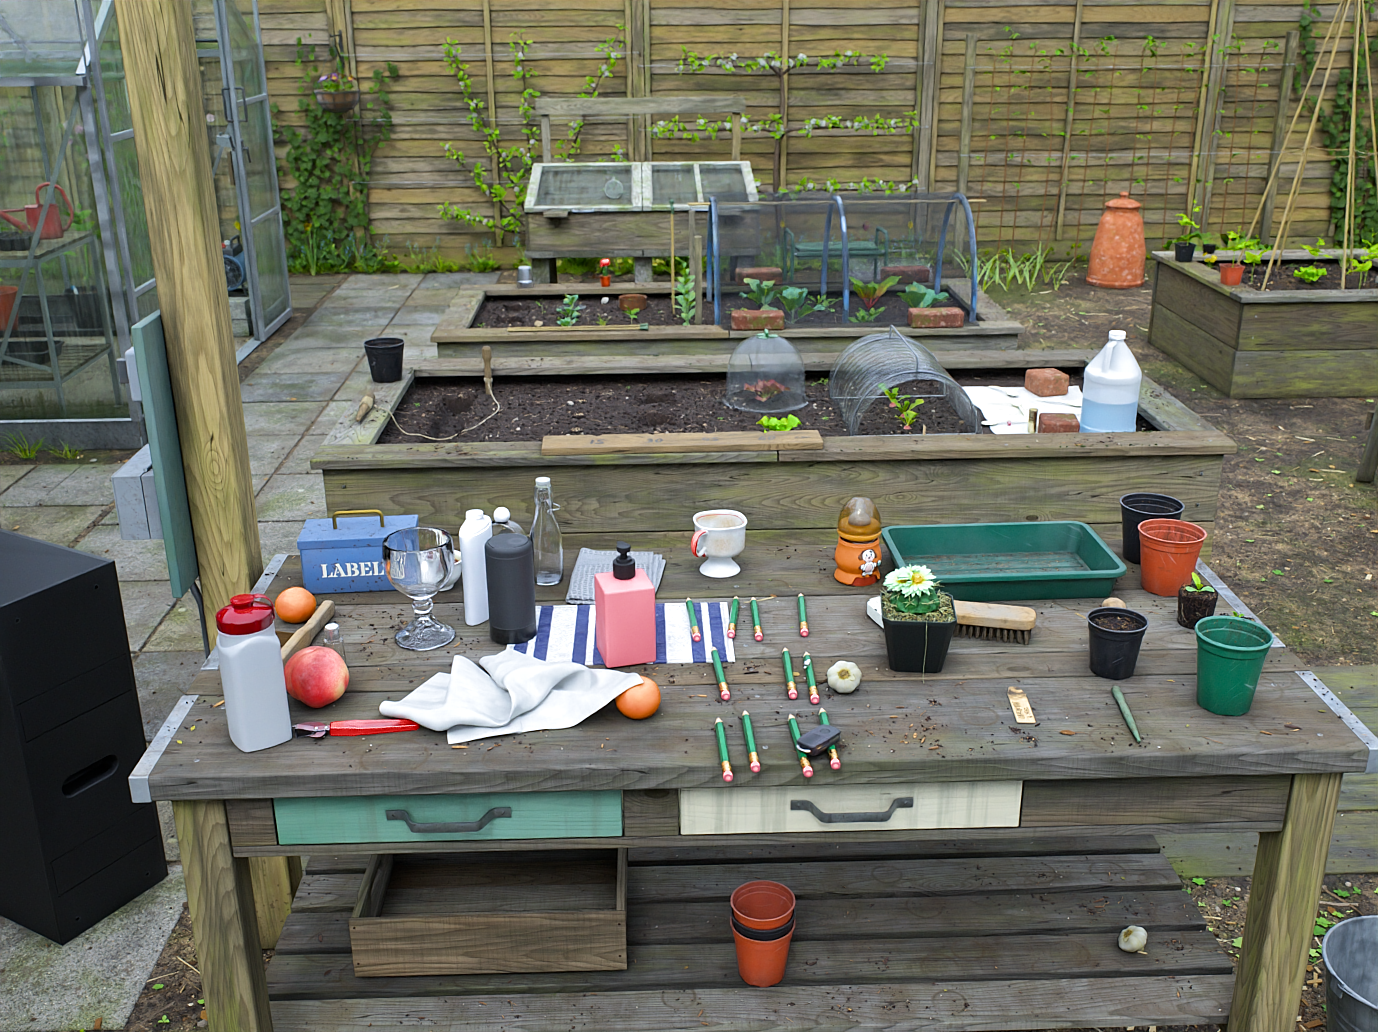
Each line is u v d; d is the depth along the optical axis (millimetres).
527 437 3923
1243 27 8900
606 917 2173
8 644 2471
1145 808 1885
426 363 4451
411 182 9077
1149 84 9005
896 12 8797
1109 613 2053
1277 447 5565
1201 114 9069
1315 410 6057
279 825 1847
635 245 7572
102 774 2724
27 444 5562
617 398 4294
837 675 1974
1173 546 2242
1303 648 3865
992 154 9139
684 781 1809
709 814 1863
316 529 2330
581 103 8149
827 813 1828
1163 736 1861
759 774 1809
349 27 8701
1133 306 8054
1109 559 2319
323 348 7243
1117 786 1871
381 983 2202
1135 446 3596
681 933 2313
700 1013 2129
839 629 2180
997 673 2036
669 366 4415
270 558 4543
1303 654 3833
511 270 9257
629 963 2243
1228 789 1878
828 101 8978
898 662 2034
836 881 2446
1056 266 8727
